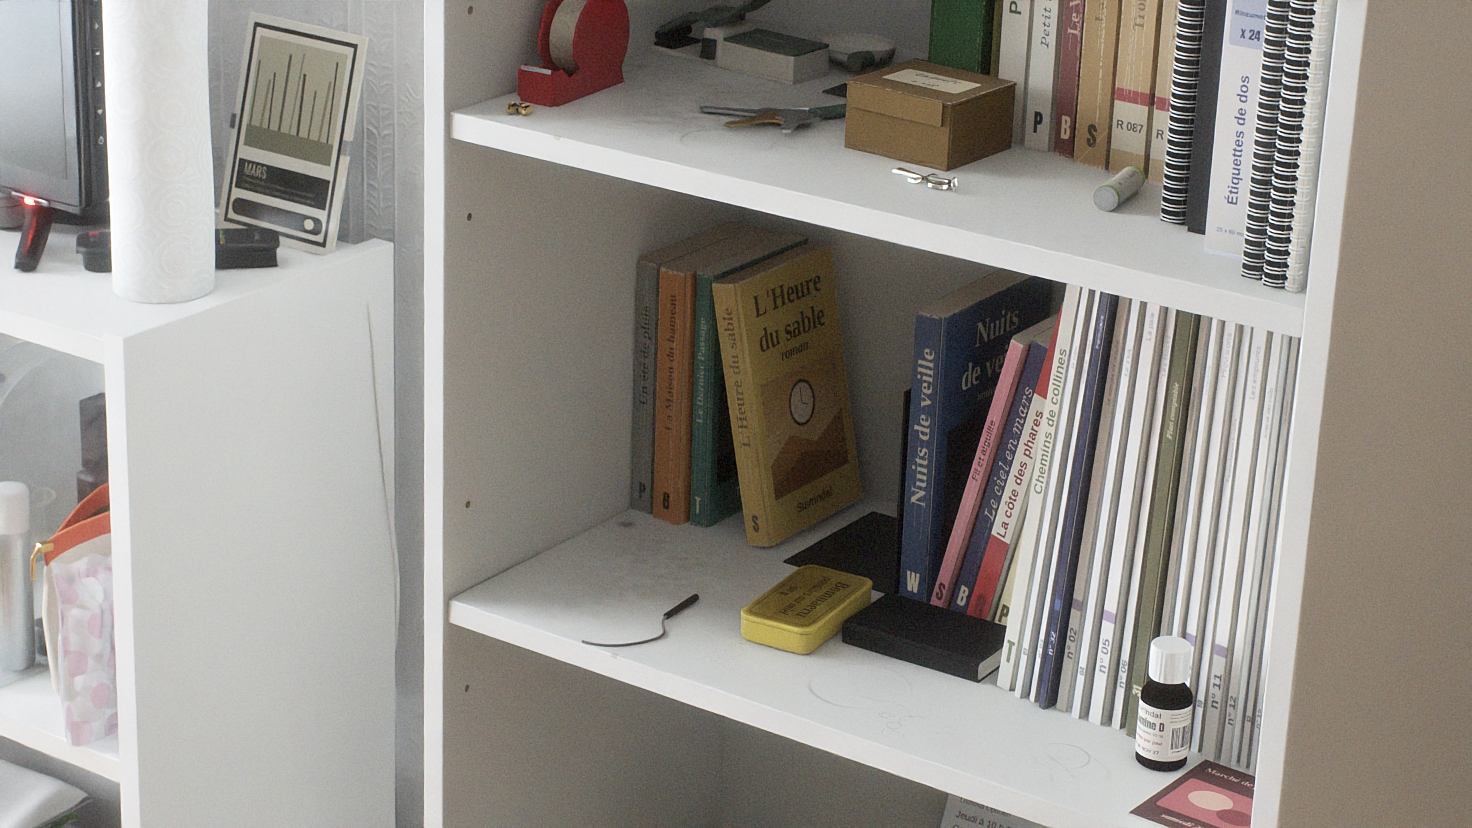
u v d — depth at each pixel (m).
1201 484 1.749
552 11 1.887
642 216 2.046
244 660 2.293
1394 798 1.798
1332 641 1.654
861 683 1.869
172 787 2.259
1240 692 1.768
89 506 2.332
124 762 2.230
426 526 1.951
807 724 1.821
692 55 1.983
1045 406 1.796
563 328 2.000
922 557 1.961
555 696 2.091
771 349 2.040
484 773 2.042
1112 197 1.701
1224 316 1.588
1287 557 1.602
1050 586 1.823
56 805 2.603
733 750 2.287
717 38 1.963
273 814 2.364
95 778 2.693
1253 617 1.753
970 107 1.771
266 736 2.335
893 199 1.714
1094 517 1.793
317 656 2.364
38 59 2.241
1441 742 1.845
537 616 1.942
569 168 1.966
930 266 2.070
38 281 2.237
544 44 1.887
